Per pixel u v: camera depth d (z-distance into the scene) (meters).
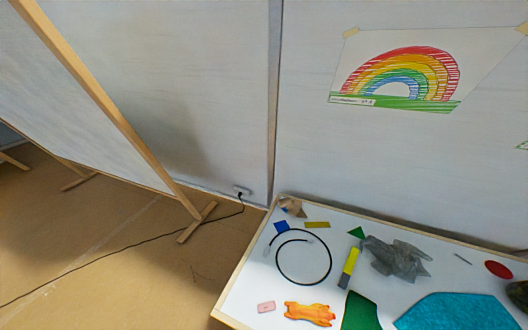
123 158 0.881
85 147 0.976
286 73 0.521
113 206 1.462
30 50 0.475
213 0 0.449
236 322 0.530
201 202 1.477
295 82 0.532
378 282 0.608
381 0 0.348
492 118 0.424
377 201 0.807
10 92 0.761
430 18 0.342
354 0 0.361
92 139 0.835
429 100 0.442
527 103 0.383
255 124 0.721
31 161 2.021
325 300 0.571
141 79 0.765
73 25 0.676
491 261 0.654
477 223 0.690
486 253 0.678
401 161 0.604
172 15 0.514
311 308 0.534
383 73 0.435
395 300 0.567
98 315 0.894
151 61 0.671
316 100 0.550
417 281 0.608
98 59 0.768
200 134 0.916
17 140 2.199
